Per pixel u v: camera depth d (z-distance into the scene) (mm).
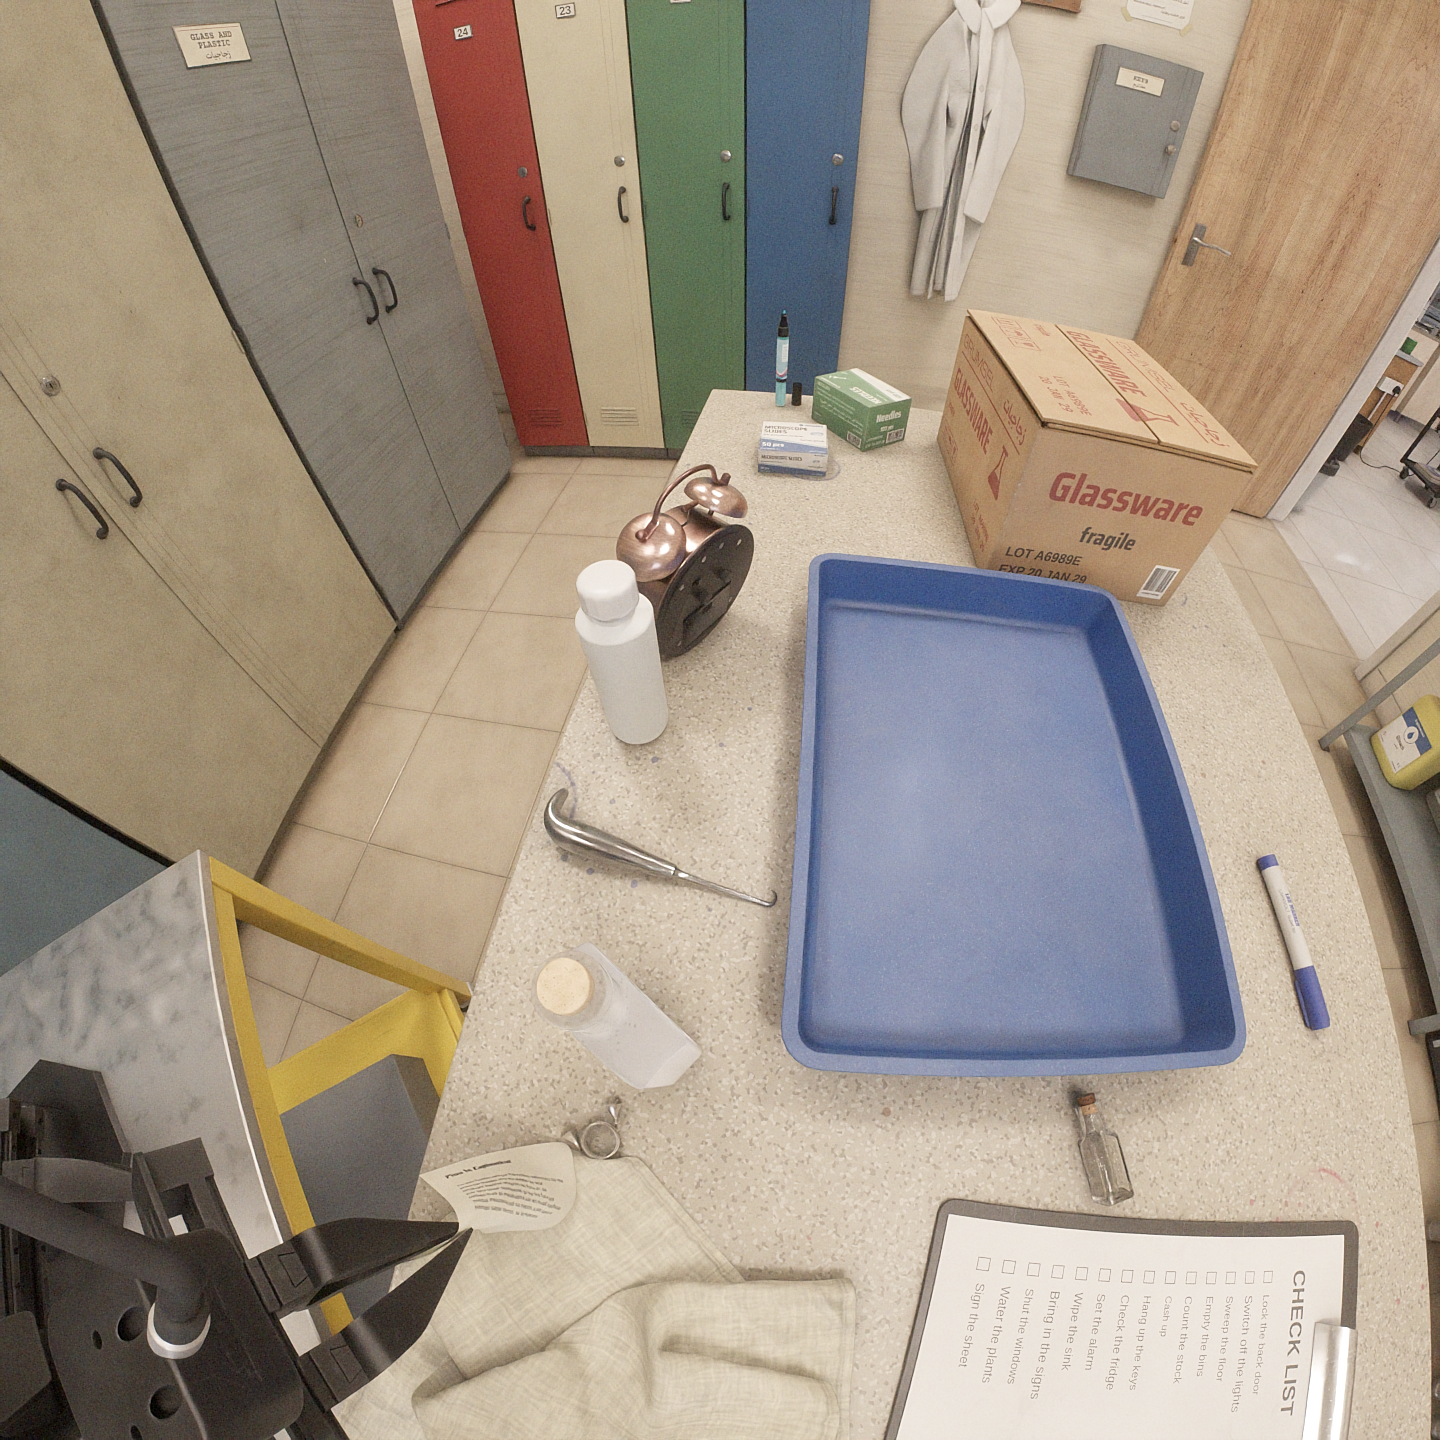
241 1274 75
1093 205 1401
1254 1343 179
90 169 452
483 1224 200
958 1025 311
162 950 378
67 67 335
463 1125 284
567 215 1412
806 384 1800
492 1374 185
